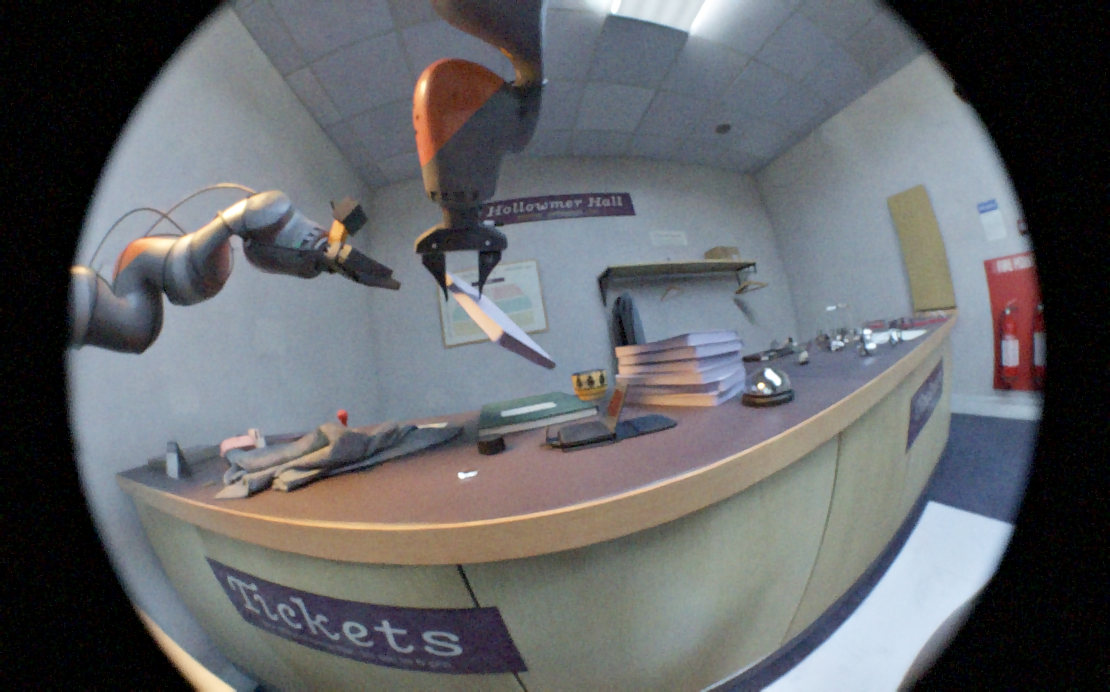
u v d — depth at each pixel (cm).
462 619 22.8
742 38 79.7
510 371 232.8
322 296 146.6
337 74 80.6
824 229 196.7
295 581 20.1
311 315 134.0
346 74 84.1
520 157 231.6
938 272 77.3
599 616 25.0
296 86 71.2
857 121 99.2
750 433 25.9
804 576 29.8
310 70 66.7
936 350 41.6
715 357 43.4
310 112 97.8
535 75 22.8
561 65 125.1
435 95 20.5
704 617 26.9
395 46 79.8
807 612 31.1
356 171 181.7
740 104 149.5
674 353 44.0
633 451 29.9
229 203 59.2
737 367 45.1
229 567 17.5
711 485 21.7
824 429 23.9
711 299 255.7
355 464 34.7
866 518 32.9
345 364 169.4
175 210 30.3
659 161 252.4
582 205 239.5
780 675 27.7
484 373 230.3
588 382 66.6
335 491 25.4
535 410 55.4
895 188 96.3
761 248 266.8
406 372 222.4
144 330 14.4
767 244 268.4
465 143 25.5
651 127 198.0
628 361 56.1
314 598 20.2
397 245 221.5
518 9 13.4
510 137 28.1
